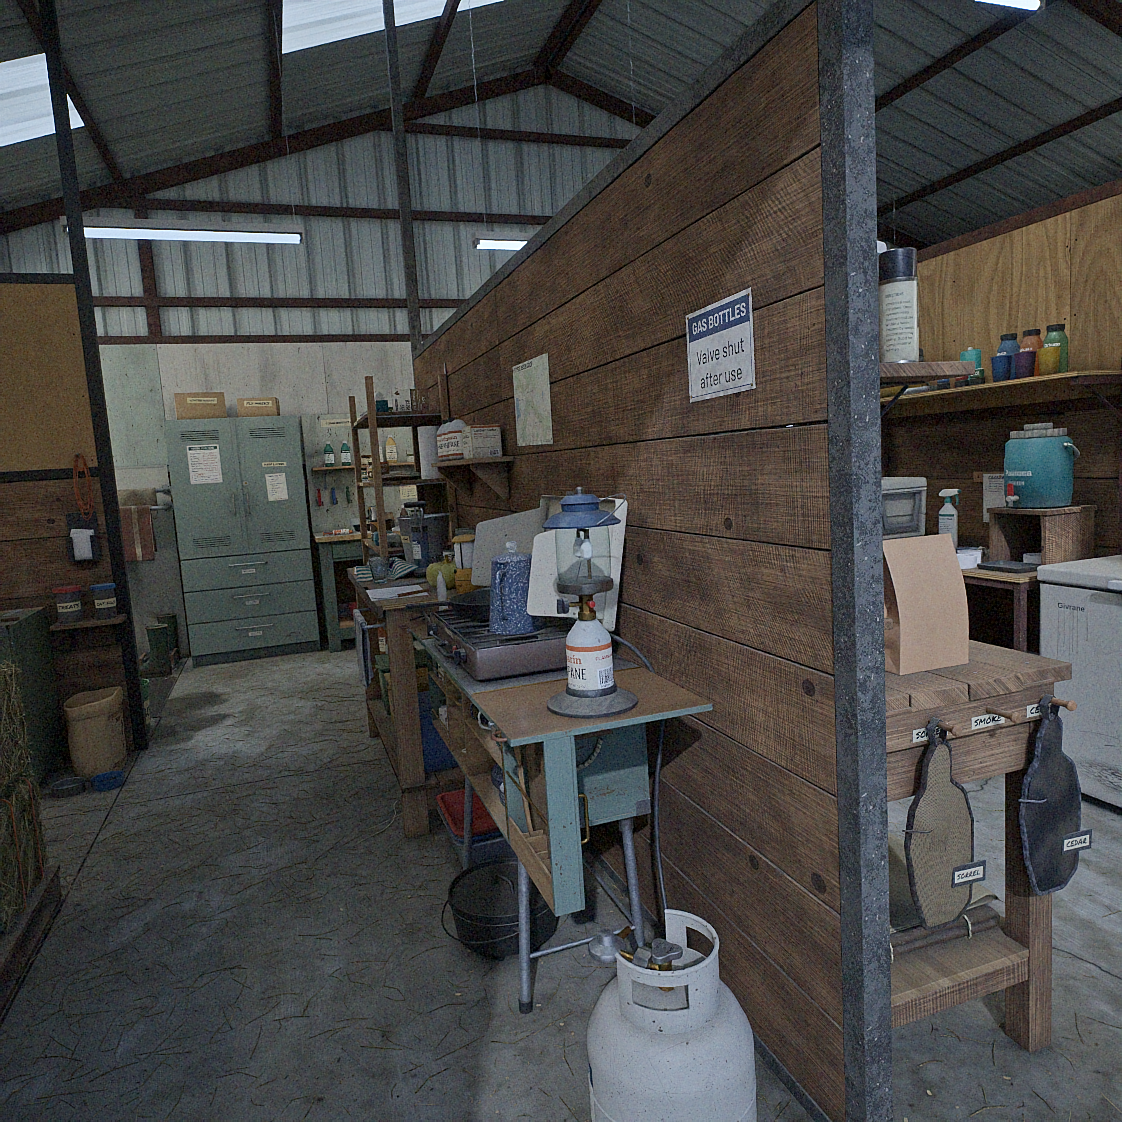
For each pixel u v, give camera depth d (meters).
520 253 2.802
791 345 1.416
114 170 5.706
